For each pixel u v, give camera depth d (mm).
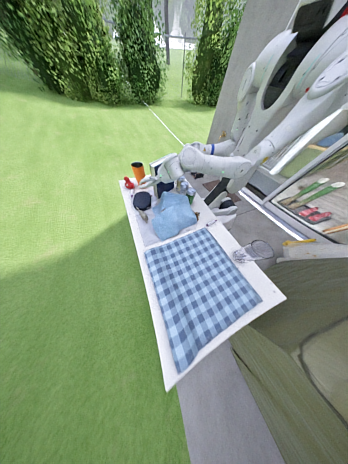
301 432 463
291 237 1524
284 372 411
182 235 616
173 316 390
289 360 364
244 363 681
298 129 428
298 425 465
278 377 448
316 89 392
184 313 409
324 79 389
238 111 706
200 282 480
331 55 407
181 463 762
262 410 702
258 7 1428
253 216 1711
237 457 742
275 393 514
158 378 868
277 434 651
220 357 884
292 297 565
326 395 325
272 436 718
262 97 566
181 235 616
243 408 801
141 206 675
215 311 426
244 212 1753
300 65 455
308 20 440
